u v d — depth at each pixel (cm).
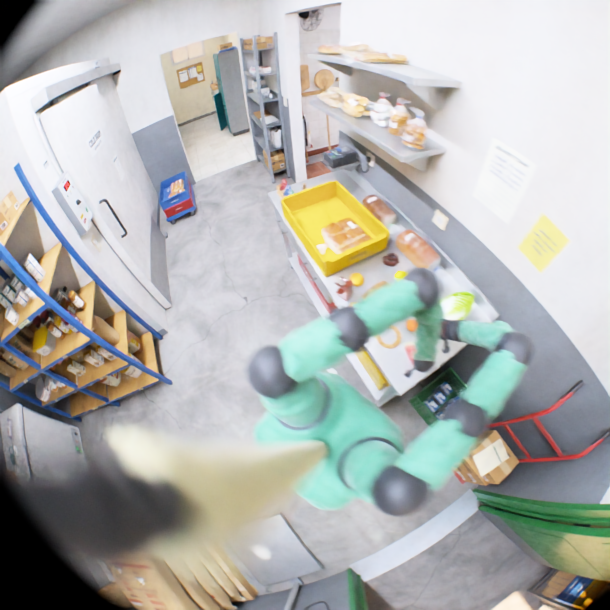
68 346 83.3
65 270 94.5
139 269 163.0
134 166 222.0
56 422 84.0
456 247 128.6
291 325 210.6
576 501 45.2
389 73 78.3
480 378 45.0
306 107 314.3
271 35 199.4
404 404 173.6
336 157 162.3
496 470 99.7
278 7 157.9
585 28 27.1
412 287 53.9
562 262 75.8
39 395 74.2
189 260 247.5
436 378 177.1
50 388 83.3
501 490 101.9
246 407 165.4
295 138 279.1
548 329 90.4
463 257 126.7
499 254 104.4
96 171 113.4
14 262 38.3
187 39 179.3
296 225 142.1
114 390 138.0
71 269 98.0
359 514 120.3
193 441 141.4
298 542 98.3
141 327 170.4
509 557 78.2
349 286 117.1
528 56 50.6
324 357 48.3
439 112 98.1
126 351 126.6
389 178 154.6
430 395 175.1
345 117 122.0
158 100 216.0
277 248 261.6
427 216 139.2
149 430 137.7
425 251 132.2
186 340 193.1
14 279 48.8
